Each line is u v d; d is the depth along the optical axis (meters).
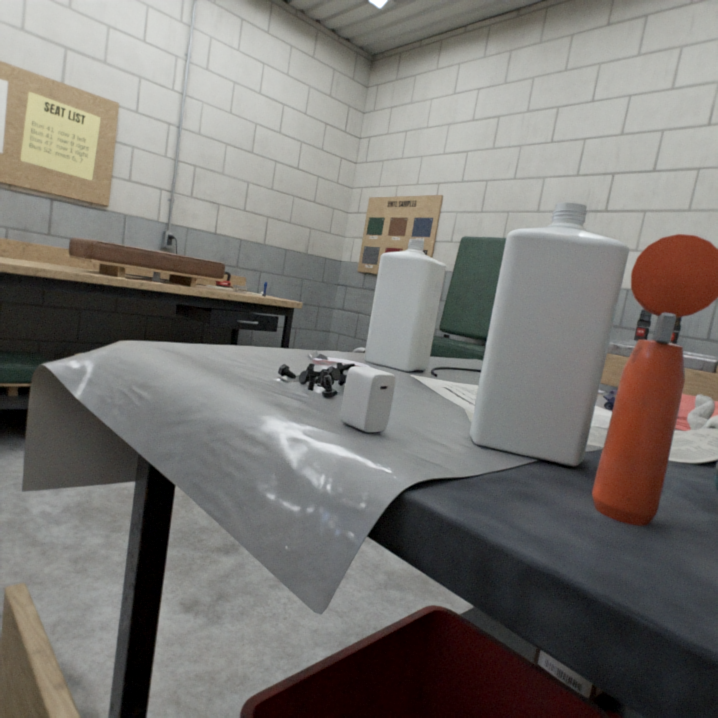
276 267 4.041
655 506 0.314
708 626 0.212
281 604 1.599
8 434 2.618
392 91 4.085
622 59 2.827
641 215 2.727
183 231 3.496
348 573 1.838
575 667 0.230
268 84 3.702
